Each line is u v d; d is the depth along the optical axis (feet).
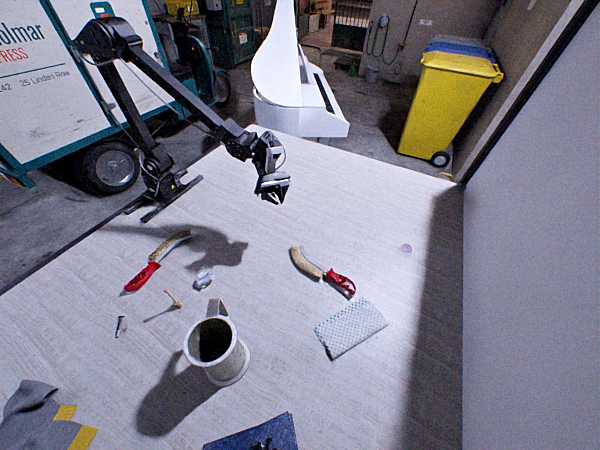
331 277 2.571
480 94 7.227
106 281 2.454
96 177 6.392
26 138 4.866
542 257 1.689
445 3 12.694
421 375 2.041
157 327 2.181
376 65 15.854
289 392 1.907
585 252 1.386
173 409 1.795
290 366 2.030
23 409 1.700
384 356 2.125
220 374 1.729
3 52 4.233
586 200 1.515
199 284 2.416
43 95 4.875
